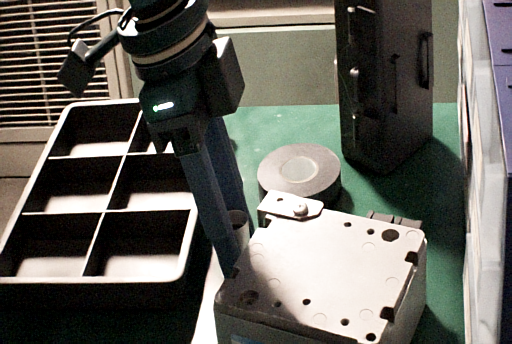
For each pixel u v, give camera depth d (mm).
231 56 646
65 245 777
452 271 697
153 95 622
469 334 581
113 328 691
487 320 540
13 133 2435
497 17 650
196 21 618
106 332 688
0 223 2330
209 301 704
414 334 649
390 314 594
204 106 643
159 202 813
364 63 776
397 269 620
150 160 836
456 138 845
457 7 1843
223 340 625
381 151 797
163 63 619
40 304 711
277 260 644
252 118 917
